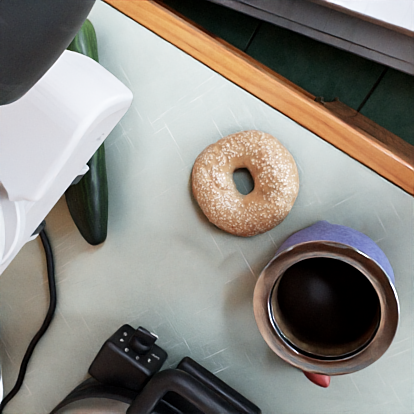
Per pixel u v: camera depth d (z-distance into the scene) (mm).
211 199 433
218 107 445
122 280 505
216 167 430
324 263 429
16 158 255
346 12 551
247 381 487
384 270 364
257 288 359
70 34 130
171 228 479
